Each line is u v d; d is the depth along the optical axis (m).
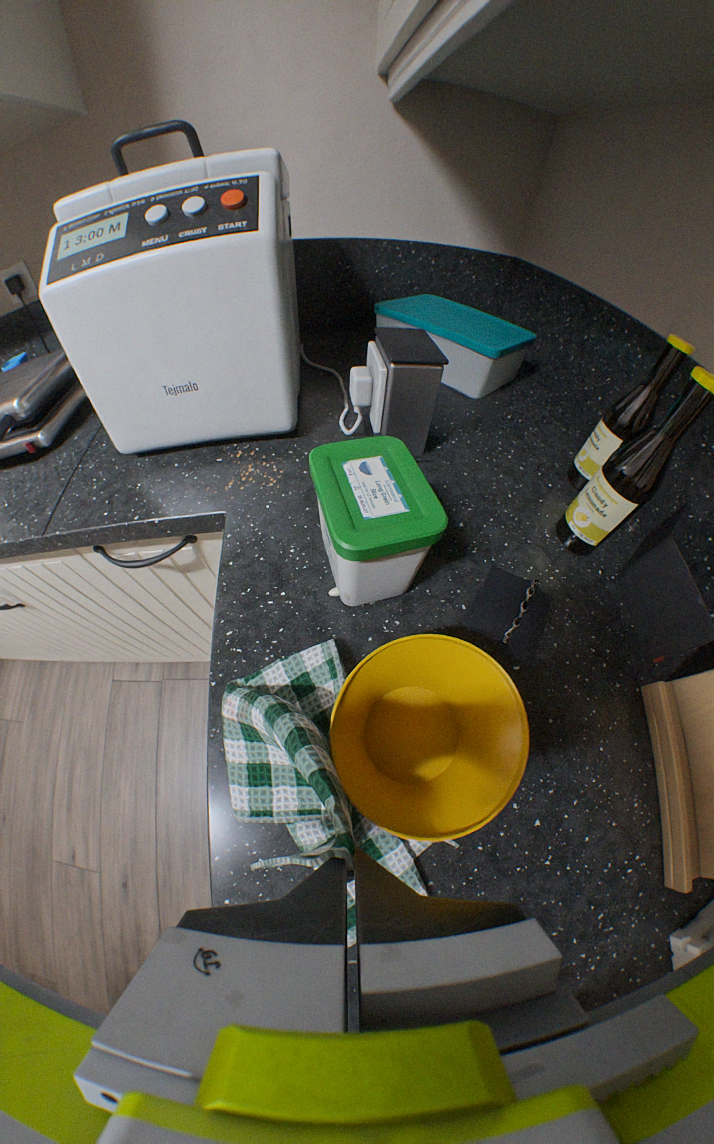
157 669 1.126
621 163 0.197
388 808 0.170
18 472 0.407
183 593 0.553
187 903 0.710
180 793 0.904
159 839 0.815
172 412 0.339
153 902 0.697
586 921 0.142
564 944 0.135
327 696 0.238
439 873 0.178
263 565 0.311
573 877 0.164
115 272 0.197
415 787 0.205
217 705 0.243
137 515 0.346
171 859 0.784
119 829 0.815
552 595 0.294
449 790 0.190
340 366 0.525
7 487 0.389
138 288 0.216
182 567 0.475
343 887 0.065
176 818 0.858
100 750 0.952
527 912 0.155
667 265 0.223
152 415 0.337
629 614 0.281
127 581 0.496
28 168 0.225
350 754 0.193
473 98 0.235
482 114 0.258
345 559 0.203
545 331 0.494
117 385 0.294
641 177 0.185
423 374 0.289
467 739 0.218
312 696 0.243
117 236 0.183
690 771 0.182
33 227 0.321
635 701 0.234
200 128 0.268
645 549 0.279
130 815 0.846
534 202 0.390
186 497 0.359
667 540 0.233
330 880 0.069
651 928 0.126
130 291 0.216
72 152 0.235
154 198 0.178
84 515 0.349
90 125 0.208
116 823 0.824
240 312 0.256
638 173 0.185
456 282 0.560
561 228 0.364
